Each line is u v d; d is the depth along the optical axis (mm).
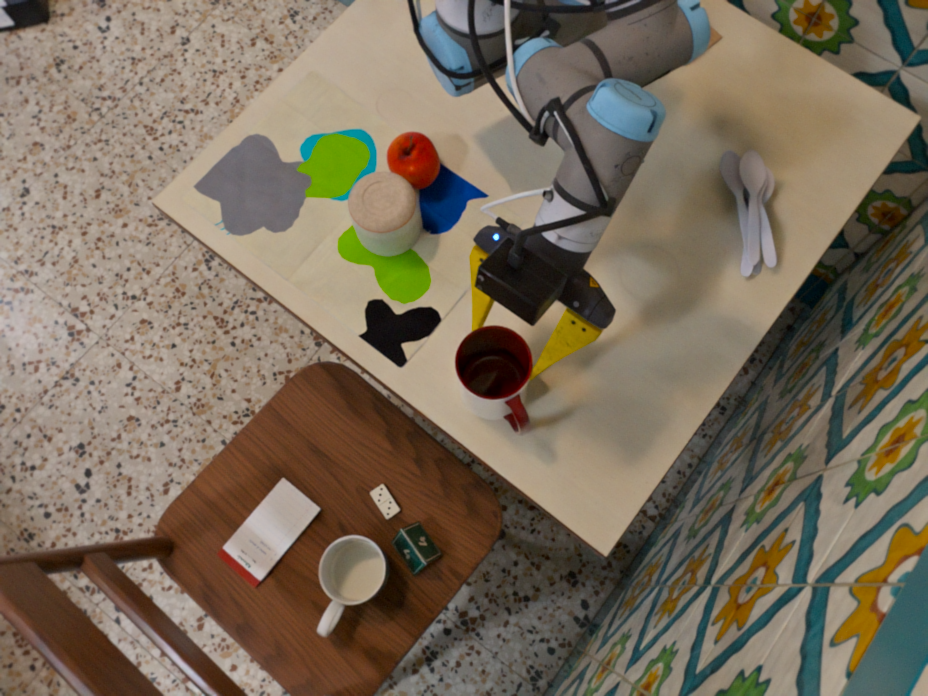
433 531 1115
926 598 434
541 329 900
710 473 1383
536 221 696
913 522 512
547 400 875
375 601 1087
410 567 1092
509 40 684
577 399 875
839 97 993
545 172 962
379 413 1167
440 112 988
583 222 665
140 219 1763
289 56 1894
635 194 953
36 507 1571
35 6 1868
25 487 1583
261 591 1091
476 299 785
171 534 1115
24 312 1696
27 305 1701
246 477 1139
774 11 1132
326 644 1070
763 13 1147
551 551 1543
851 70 1130
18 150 1817
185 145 1820
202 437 1613
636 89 632
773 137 976
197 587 1093
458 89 815
